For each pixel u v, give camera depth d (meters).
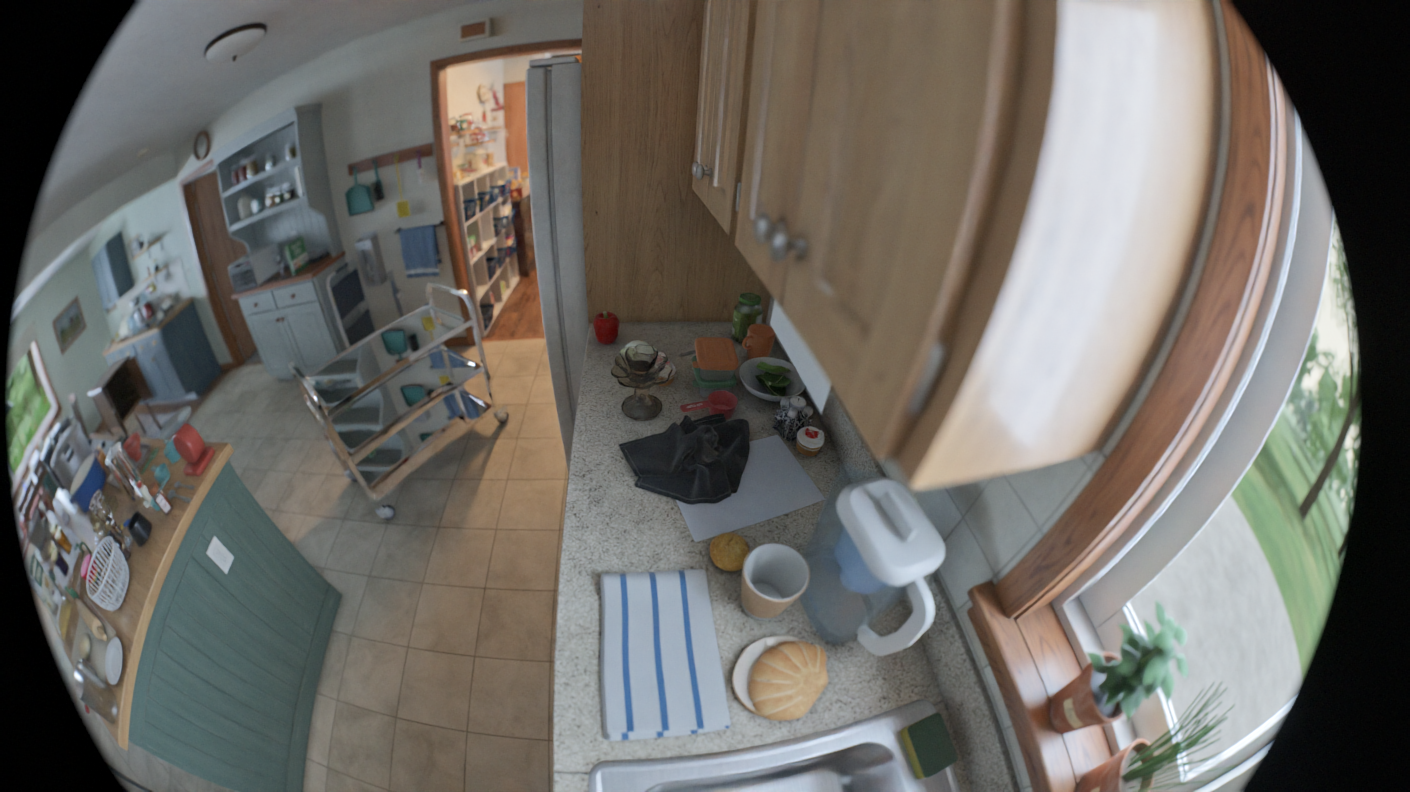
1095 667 0.238
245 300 1.881
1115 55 0.071
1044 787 0.203
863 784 0.459
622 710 0.484
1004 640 0.371
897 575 0.417
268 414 2.132
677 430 0.925
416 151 1.931
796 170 0.370
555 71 0.879
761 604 0.559
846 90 0.257
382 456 1.800
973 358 0.194
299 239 1.912
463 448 2.101
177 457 0.647
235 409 2.121
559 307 1.364
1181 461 0.218
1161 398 0.206
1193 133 0.078
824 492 0.840
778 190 0.442
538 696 1.177
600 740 0.450
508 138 3.861
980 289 0.183
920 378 0.228
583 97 0.915
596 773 0.407
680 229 1.199
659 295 1.331
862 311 0.293
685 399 1.064
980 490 0.490
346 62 1.437
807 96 0.318
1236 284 0.100
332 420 1.593
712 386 1.035
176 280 1.778
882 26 0.184
